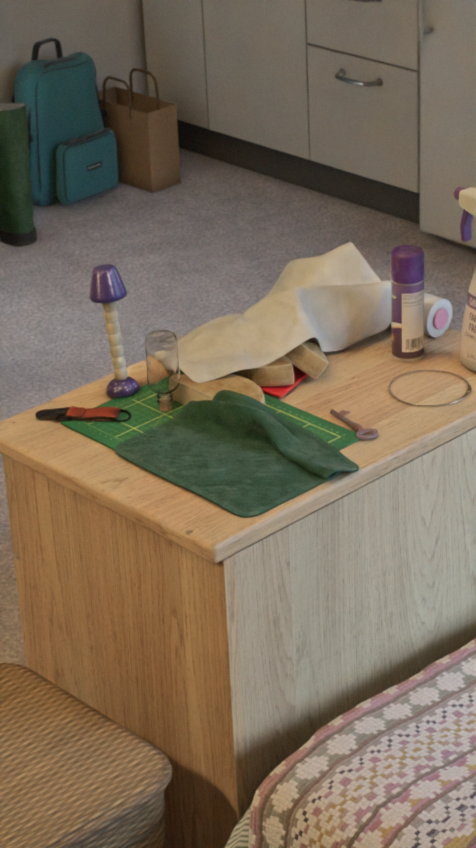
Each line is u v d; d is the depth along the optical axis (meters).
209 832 2.401
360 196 5.239
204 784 2.370
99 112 5.355
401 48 4.844
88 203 5.363
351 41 4.961
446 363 2.534
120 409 2.445
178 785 2.415
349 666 2.403
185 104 5.524
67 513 2.379
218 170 5.544
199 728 2.334
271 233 5.111
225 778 2.331
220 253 5.008
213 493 2.252
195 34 5.387
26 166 5.024
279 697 2.326
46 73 5.190
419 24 4.677
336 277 2.647
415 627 2.473
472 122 4.724
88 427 2.416
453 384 2.480
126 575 2.332
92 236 5.150
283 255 4.977
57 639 2.505
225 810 2.356
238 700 2.271
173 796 2.433
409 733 2.215
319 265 2.659
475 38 4.624
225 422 2.376
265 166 5.475
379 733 2.214
